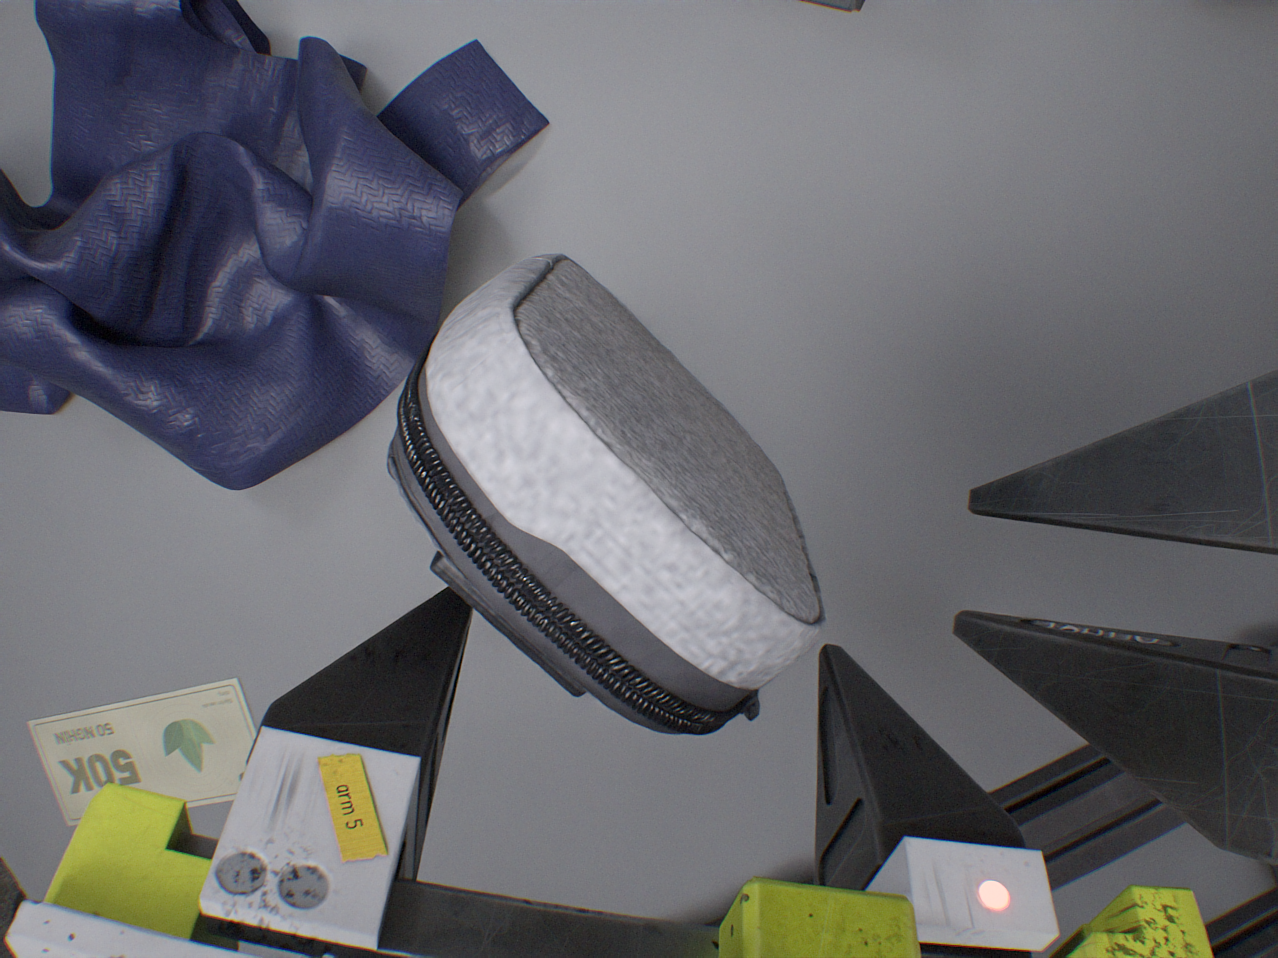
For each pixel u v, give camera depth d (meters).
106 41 0.383
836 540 0.458
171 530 0.484
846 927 0.118
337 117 0.365
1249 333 0.429
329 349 0.448
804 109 0.432
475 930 0.123
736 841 0.483
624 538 0.162
